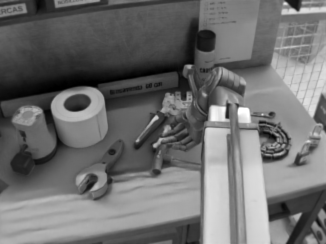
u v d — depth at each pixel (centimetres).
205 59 115.3
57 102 103.1
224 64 130.1
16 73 112.7
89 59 116.1
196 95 82.3
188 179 95.7
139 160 100.8
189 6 111.6
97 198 90.7
